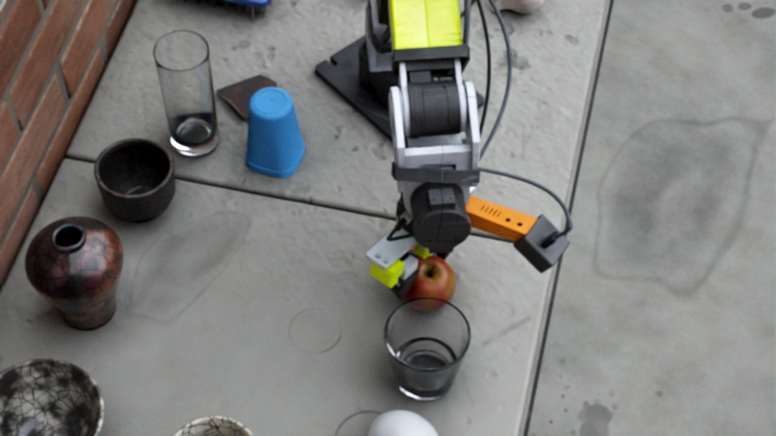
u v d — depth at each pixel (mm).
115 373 1565
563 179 1728
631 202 2795
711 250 2730
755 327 2631
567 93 1808
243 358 1577
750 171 2843
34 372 1497
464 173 1410
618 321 2635
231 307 1616
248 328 1600
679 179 2829
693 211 2784
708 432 2505
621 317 2640
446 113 1399
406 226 1520
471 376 1567
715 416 2523
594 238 2744
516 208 1702
